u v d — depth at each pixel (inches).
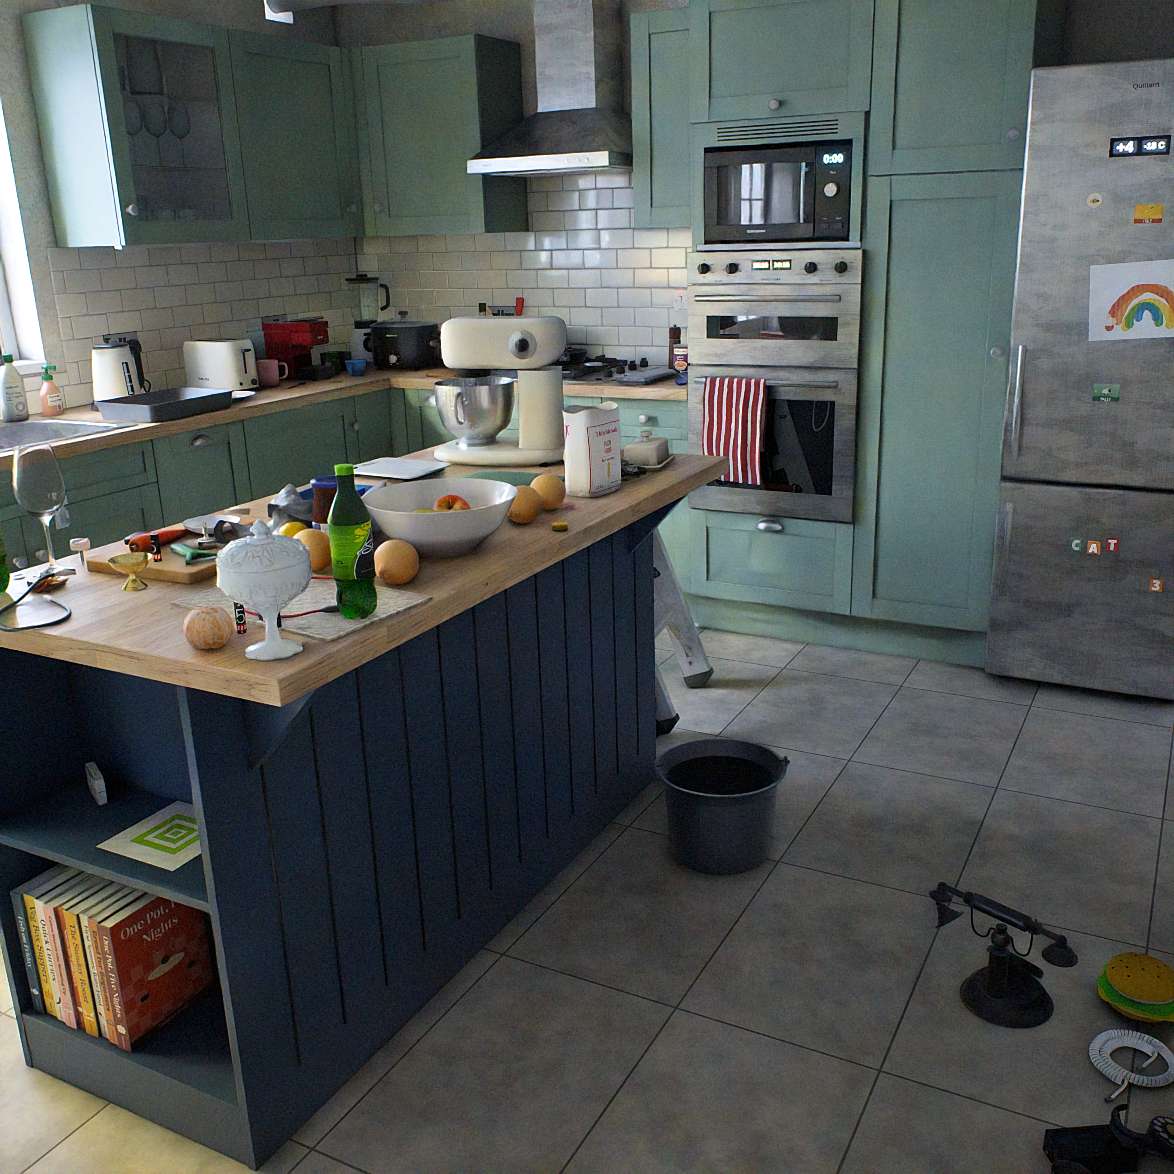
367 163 185.81
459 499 83.39
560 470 108.30
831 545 155.80
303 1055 77.38
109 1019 79.17
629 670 116.34
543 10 168.89
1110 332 129.28
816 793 121.21
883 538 152.11
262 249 187.44
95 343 161.64
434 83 176.48
